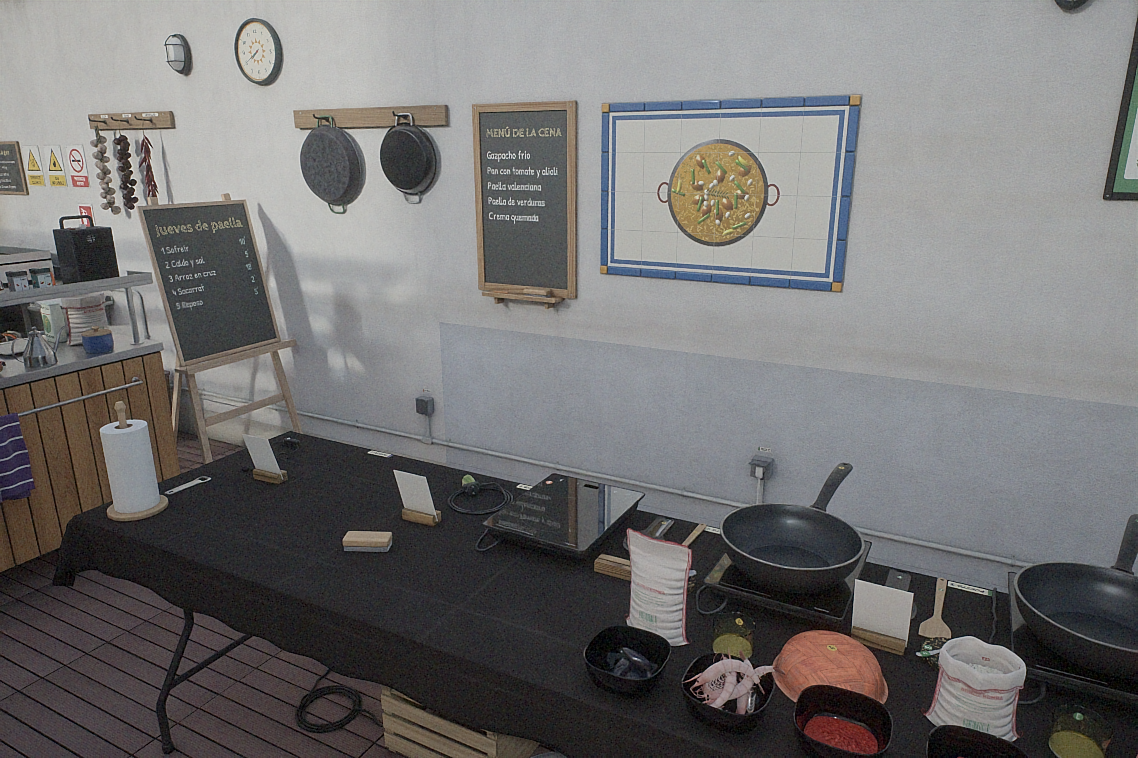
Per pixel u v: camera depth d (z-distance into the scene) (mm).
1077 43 2283
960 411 2696
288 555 1891
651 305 3149
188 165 4250
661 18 2836
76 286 3046
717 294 3004
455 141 3393
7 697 2511
